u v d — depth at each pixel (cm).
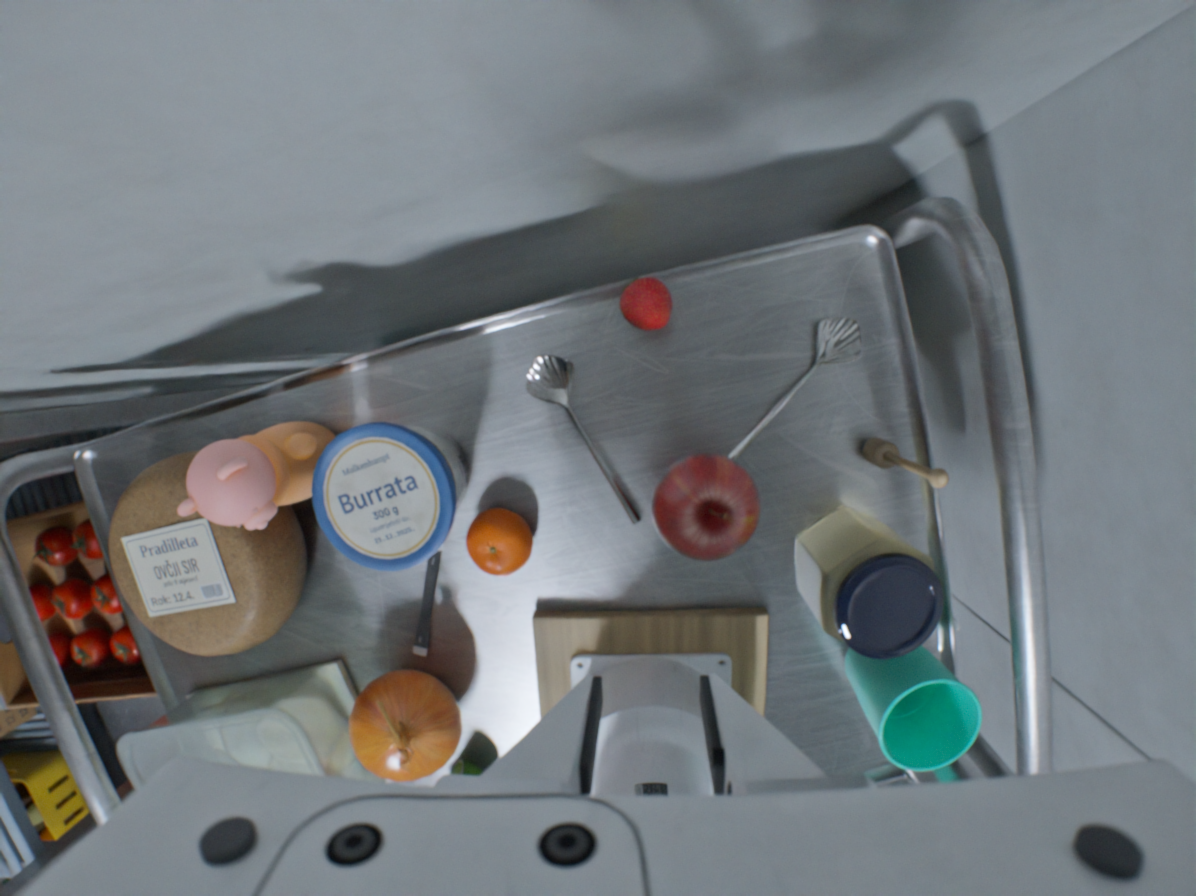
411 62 20.8
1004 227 52.6
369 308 69.6
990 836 5.2
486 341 45.6
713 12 22.1
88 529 77.9
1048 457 54.3
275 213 31.7
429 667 50.2
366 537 40.0
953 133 48.7
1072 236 43.6
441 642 49.8
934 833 5.4
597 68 25.1
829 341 43.2
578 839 5.8
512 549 44.2
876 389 43.5
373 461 39.1
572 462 46.4
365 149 27.2
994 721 76.0
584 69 24.9
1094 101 37.0
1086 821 5.2
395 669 50.6
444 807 6.3
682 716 39.2
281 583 44.2
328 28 17.3
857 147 48.1
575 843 5.7
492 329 45.4
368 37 18.4
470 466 47.2
